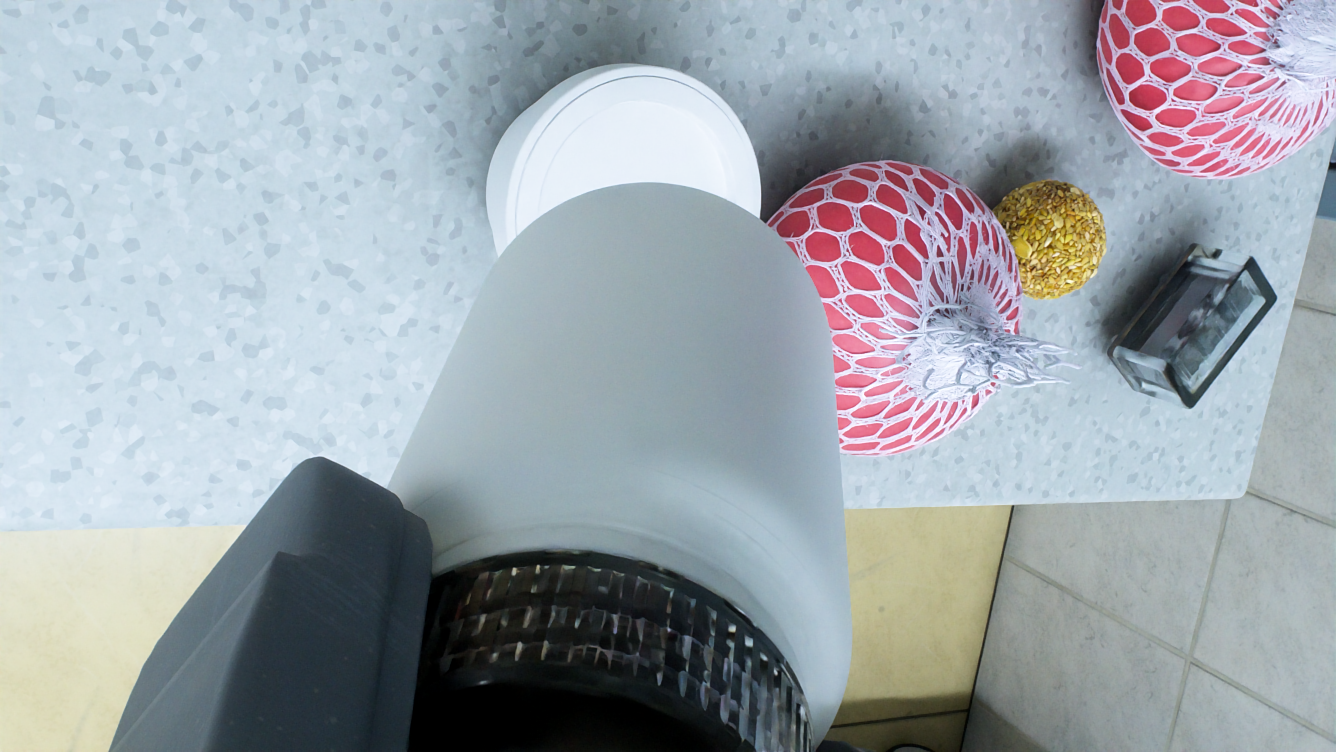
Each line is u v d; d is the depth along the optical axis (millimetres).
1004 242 320
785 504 120
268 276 285
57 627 1171
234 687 83
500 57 296
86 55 258
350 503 102
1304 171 431
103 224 267
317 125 281
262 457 294
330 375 297
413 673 94
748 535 117
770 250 166
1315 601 1317
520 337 138
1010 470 403
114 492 281
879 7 339
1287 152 357
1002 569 1702
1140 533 1511
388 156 290
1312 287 1332
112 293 271
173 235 273
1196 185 409
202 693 87
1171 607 1469
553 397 123
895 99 349
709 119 278
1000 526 1689
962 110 360
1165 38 338
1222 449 447
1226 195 417
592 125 269
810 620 120
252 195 279
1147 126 353
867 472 377
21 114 255
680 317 139
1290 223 434
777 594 117
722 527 116
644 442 117
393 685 92
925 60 350
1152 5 340
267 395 291
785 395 138
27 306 264
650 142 277
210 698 85
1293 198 432
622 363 128
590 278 146
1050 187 356
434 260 301
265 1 270
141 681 118
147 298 274
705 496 116
